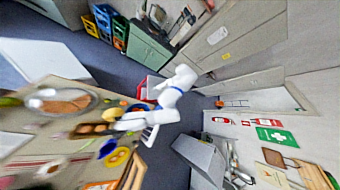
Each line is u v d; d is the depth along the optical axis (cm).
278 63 143.3
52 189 39.9
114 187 52.3
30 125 39.2
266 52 129.6
